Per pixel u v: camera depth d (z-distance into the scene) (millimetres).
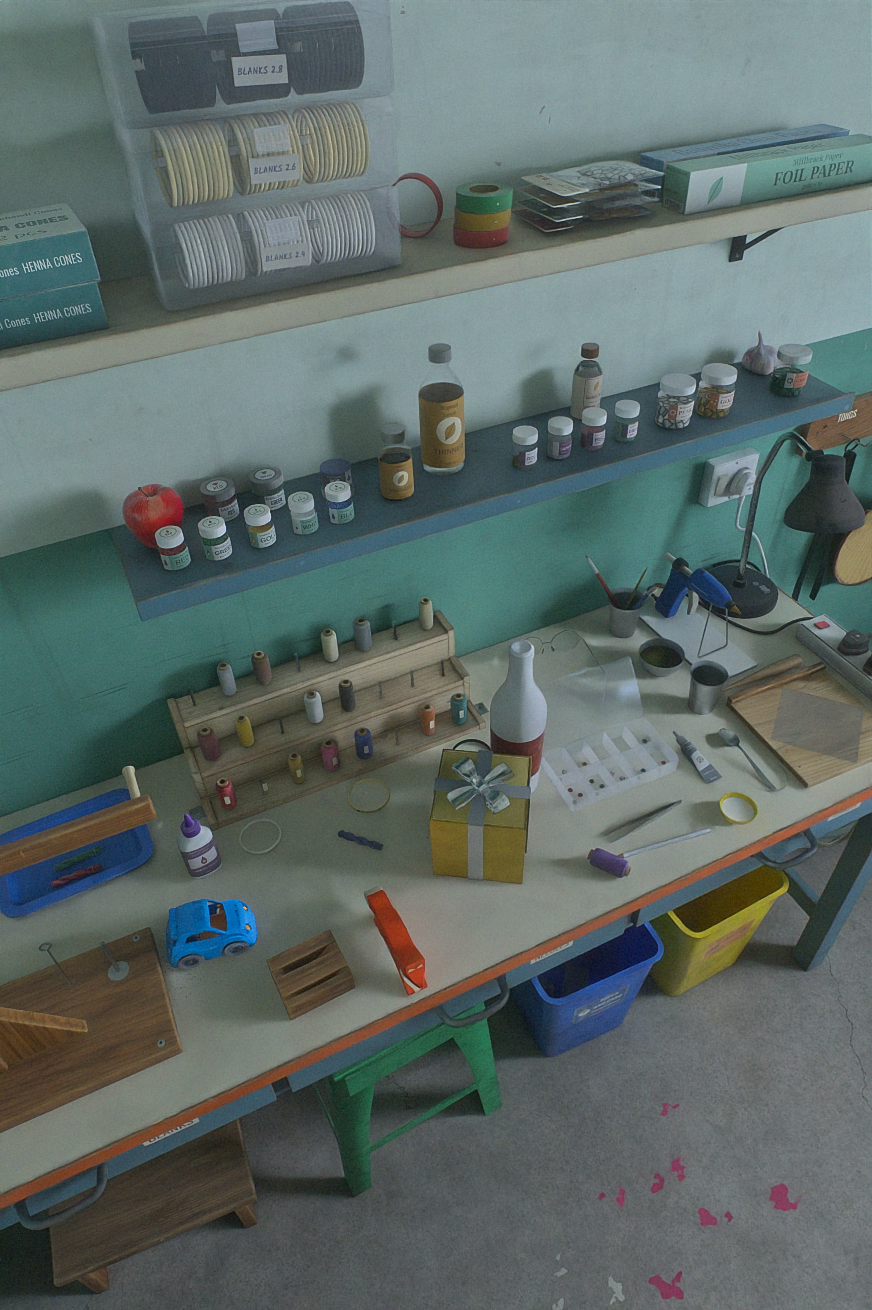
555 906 1177
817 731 1376
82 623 1185
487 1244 1527
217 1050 1047
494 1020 1829
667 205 1053
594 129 1068
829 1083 1706
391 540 1089
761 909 1700
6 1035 983
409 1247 1528
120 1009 1068
